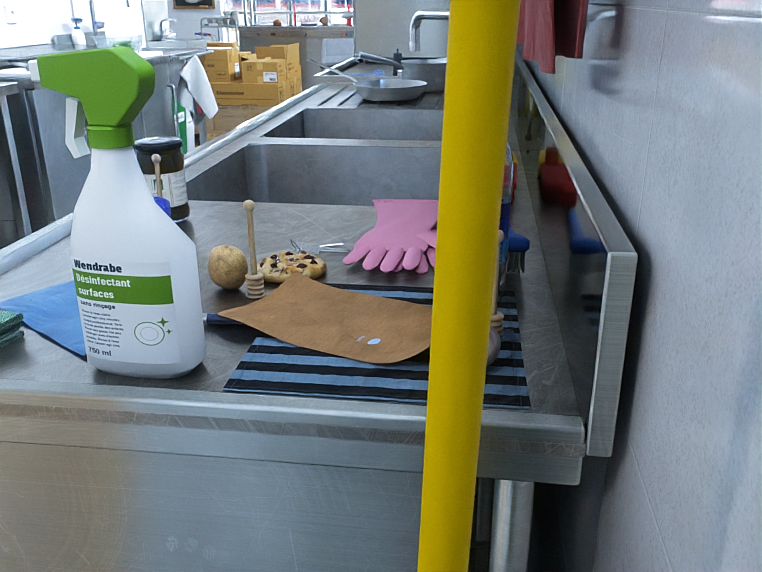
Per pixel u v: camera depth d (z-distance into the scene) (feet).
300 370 2.143
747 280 1.080
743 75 1.138
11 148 9.603
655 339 1.591
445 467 0.819
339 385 2.059
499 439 1.821
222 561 2.306
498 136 0.678
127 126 1.926
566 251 2.330
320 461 1.919
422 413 1.850
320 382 2.075
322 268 2.863
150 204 2.001
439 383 0.784
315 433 1.889
